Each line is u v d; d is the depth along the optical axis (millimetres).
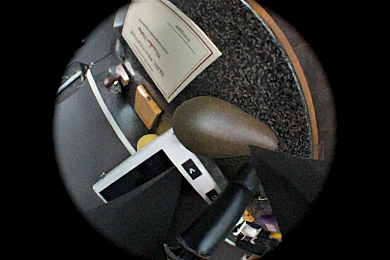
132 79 299
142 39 174
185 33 122
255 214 290
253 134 109
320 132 696
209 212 135
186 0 88
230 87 136
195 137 112
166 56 167
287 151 126
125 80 293
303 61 549
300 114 93
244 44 94
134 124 452
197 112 113
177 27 122
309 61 509
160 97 253
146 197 59
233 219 124
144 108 301
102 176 168
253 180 157
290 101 95
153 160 177
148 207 57
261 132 111
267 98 112
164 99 247
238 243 648
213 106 114
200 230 116
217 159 246
